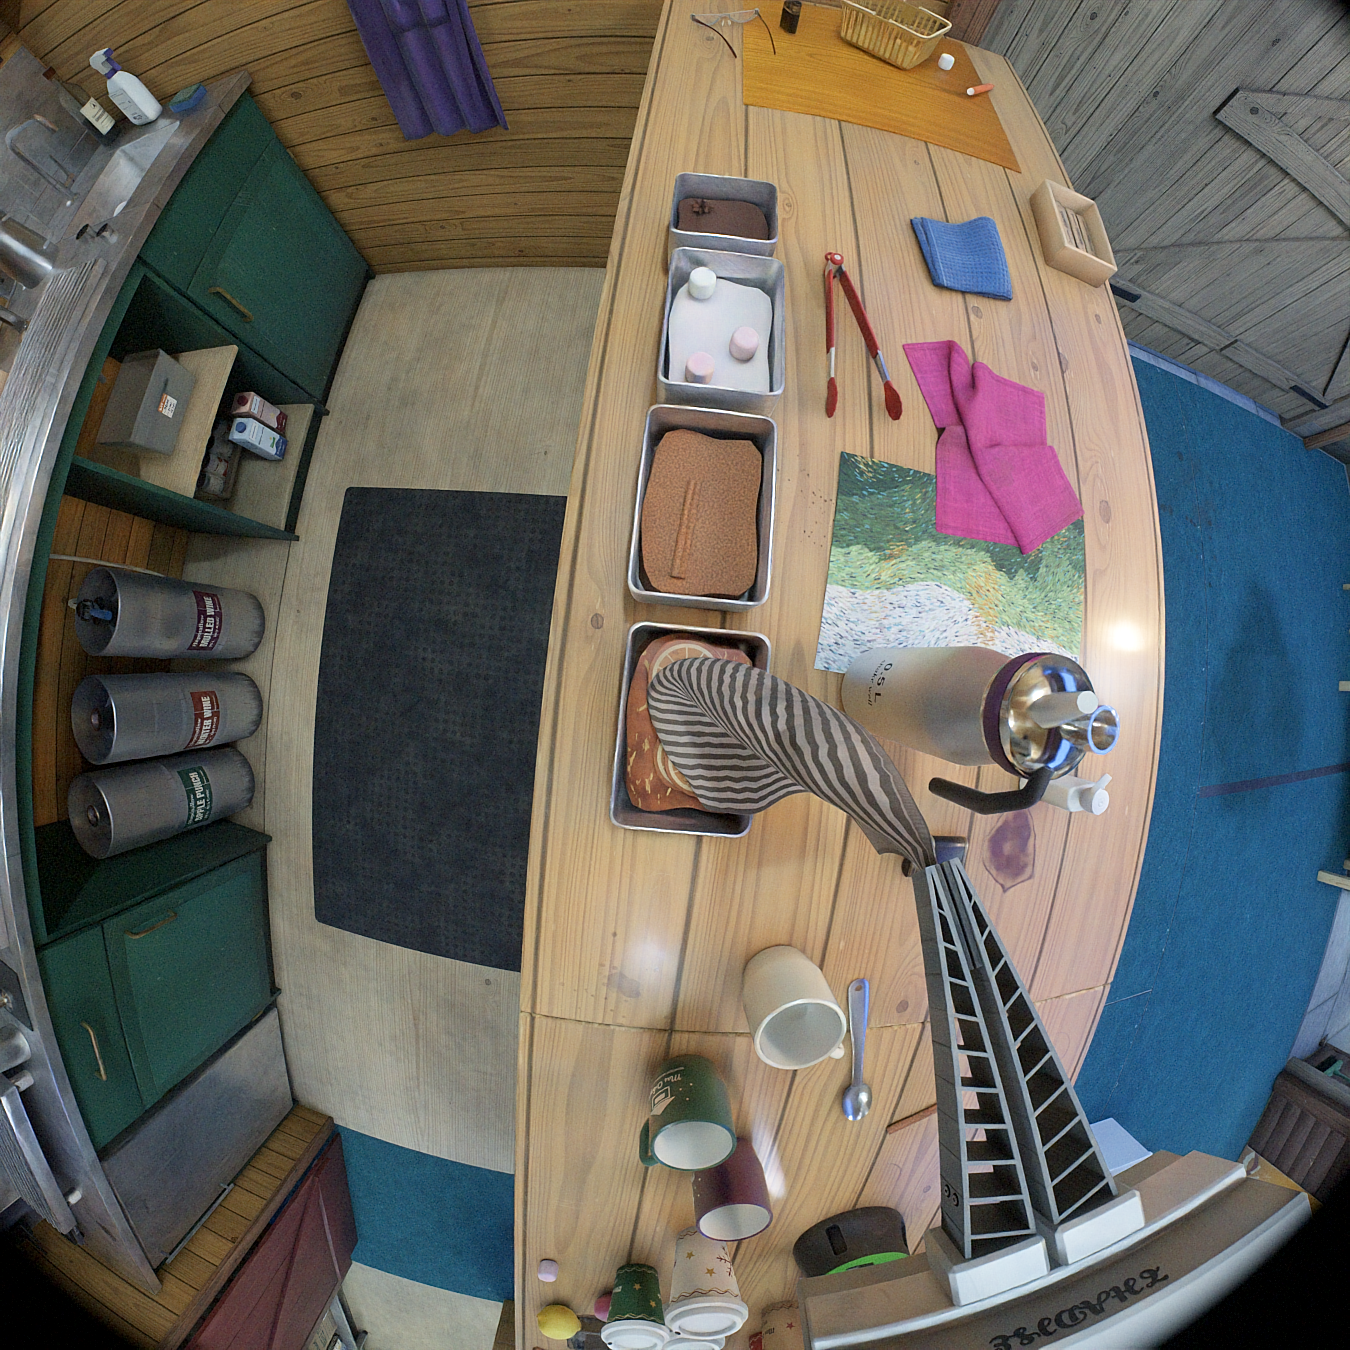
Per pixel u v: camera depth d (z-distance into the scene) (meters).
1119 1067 1.108
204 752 1.218
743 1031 0.385
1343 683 1.252
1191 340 1.298
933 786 0.279
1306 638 1.320
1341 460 1.424
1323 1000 1.010
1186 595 1.364
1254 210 0.685
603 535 0.447
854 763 0.179
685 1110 0.302
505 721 1.352
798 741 0.210
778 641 0.433
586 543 0.446
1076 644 0.425
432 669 1.372
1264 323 1.023
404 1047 1.213
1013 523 0.434
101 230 0.571
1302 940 1.103
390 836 1.310
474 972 1.256
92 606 0.805
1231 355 1.240
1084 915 0.387
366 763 1.339
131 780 0.894
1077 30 0.519
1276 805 1.227
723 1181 0.301
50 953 0.493
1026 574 0.435
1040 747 0.195
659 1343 0.224
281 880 1.291
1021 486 0.445
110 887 0.746
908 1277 0.054
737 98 0.527
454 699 1.361
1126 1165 0.858
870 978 0.389
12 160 0.468
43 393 0.537
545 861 0.411
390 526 1.428
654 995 0.392
